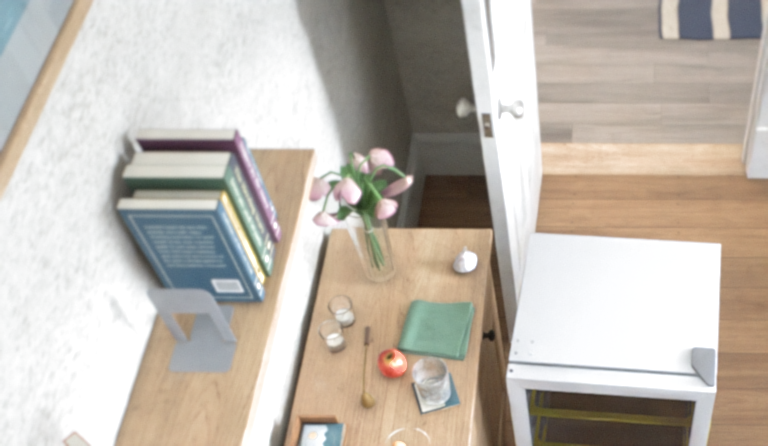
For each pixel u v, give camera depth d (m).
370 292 2.353
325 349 2.266
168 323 1.494
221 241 1.446
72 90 1.317
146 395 1.483
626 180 3.669
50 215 1.270
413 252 2.417
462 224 3.569
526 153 3.205
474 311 2.316
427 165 3.663
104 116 1.401
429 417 2.162
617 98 3.909
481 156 3.616
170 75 1.607
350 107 2.708
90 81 1.362
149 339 1.539
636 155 3.730
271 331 1.547
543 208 3.602
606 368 2.185
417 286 2.360
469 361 2.240
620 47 4.074
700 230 3.529
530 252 2.361
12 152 1.154
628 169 3.692
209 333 1.541
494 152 2.527
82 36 1.340
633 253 2.352
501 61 2.498
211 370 1.504
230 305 1.570
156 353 1.524
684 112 3.858
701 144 3.760
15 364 1.200
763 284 3.391
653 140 3.778
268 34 2.059
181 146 1.457
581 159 3.725
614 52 4.058
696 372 2.166
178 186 1.425
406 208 3.384
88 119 1.358
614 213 3.582
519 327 2.242
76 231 1.332
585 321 2.247
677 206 3.593
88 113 1.358
